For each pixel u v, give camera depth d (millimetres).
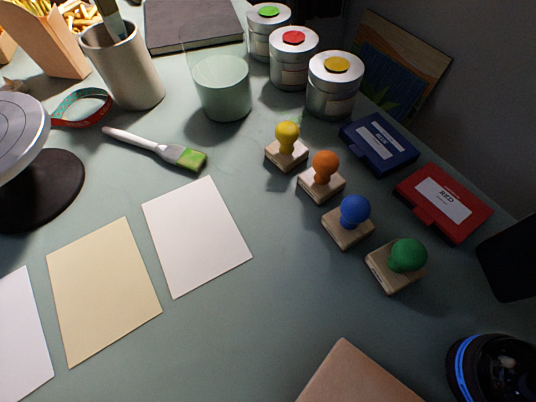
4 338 283
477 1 864
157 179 391
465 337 263
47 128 315
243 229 347
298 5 1100
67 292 307
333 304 298
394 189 363
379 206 361
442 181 357
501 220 347
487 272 306
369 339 279
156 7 632
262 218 355
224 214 357
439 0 960
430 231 341
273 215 357
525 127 917
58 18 443
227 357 273
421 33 1075
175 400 255
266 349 276
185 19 599
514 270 270
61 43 458
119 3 688
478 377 213
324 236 340
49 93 501
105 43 428
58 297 305
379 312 292
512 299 274
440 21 992
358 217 284
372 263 301
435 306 294
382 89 1269
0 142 294
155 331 287
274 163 393
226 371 267
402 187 353
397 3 1100
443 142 1226
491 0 832
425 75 1107
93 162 410
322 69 397
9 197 352
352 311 293
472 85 1002
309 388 231
